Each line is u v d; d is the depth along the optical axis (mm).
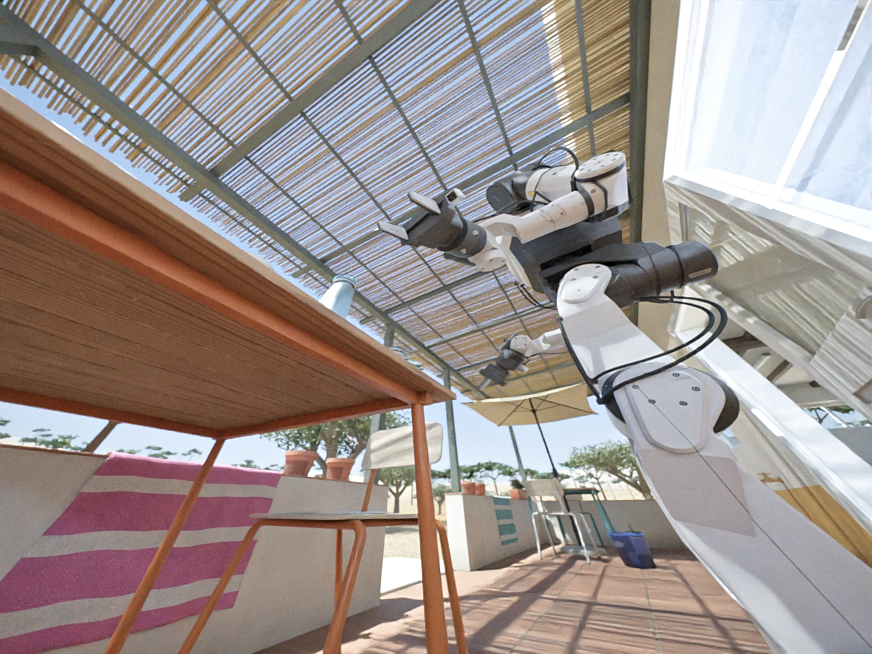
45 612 606
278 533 1069
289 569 1049
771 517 279
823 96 804
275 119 1436
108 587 685
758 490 294
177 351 415
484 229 555
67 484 706
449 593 638
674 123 1355
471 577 1858
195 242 246
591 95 1494
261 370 471
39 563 624
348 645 918
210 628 811
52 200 202
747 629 1051
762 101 960
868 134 758
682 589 1583
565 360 4007
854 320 846
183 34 1212
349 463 1521
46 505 668
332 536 1250
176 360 440
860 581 234
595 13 1251
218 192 1627
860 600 229
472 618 1149
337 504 1340
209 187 1602
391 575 1904
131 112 1339
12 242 246
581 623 1101
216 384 524
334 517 555
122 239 229
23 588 597
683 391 347
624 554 2250
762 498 289
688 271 531
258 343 395
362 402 610
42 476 680
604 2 1226
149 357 432
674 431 325
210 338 384
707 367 2114
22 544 621
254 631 890
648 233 2024
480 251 585
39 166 192
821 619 232
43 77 1277
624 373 404
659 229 1868
